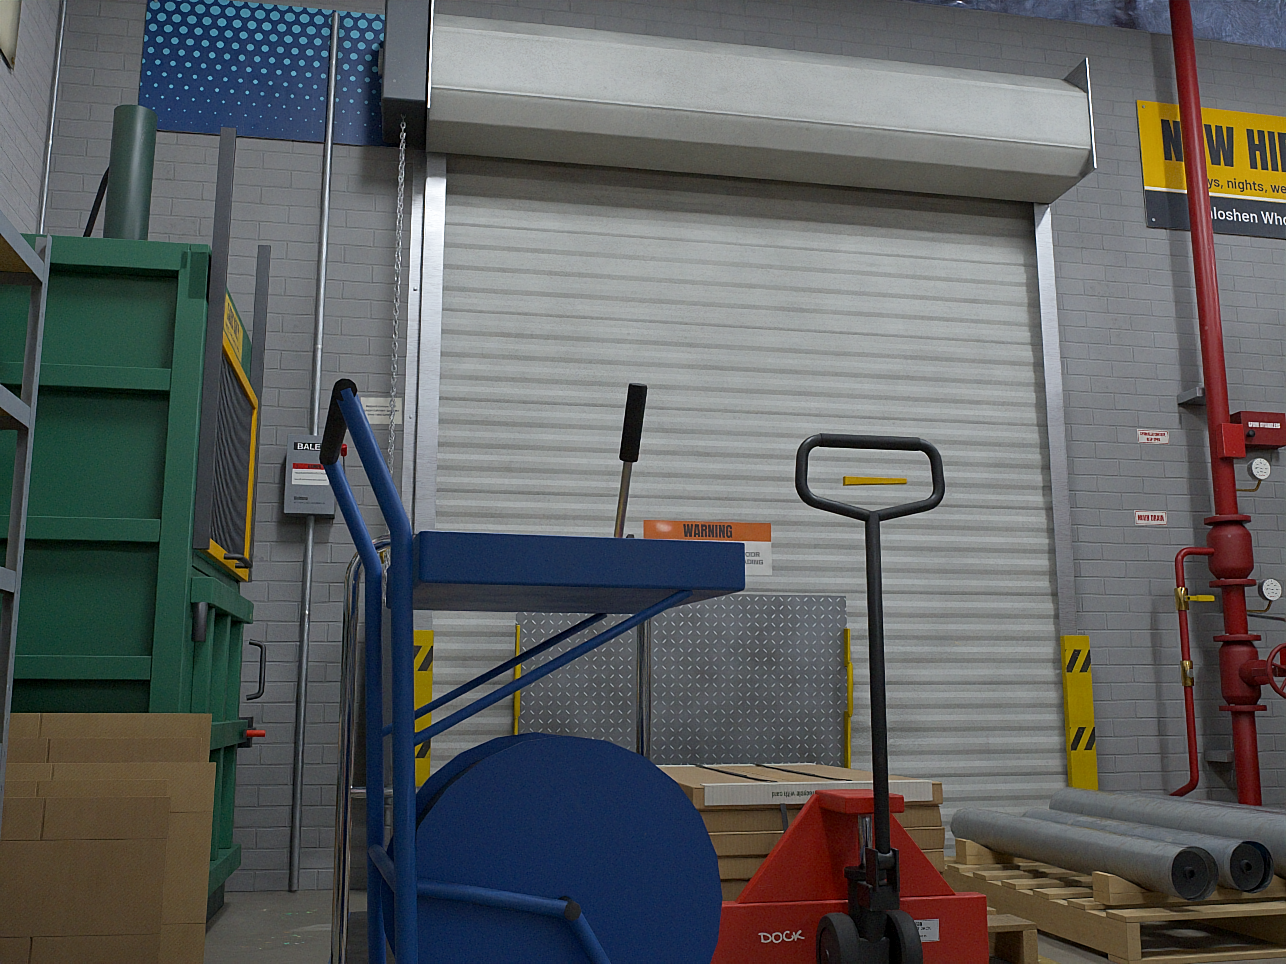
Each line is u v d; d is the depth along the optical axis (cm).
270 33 470.5
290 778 426.1
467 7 489.6
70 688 305.7
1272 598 489.7
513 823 148.0
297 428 447.6
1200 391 508.2
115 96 455.8
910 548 479.7
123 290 325.4
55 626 307.6
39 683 304.5
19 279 301.6
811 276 495.3
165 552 310.4
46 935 282.1
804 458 275.4
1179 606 484.2
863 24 523.8
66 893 285.4
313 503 432.9
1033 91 482.0
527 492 455.0
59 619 308.1
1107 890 313.8
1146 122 541.9
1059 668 482.4
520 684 140.4
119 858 289.7
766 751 439.3
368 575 176.3
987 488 492.0
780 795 303.3
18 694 303.1
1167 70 550.7
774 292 490.9
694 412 473.6
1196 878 301.8
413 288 464.3
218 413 337.7
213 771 300.4
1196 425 521.1
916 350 496.9
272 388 448.3
